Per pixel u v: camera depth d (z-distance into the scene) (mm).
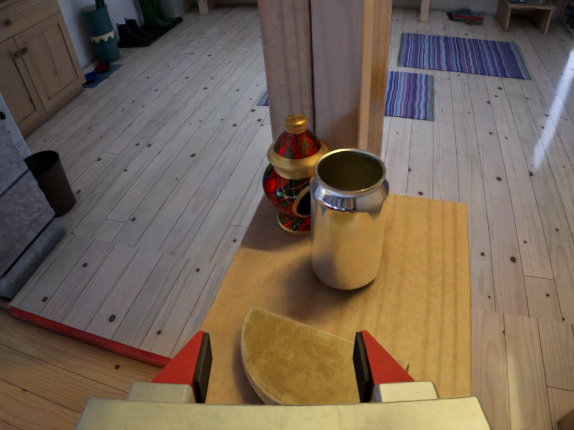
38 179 1720
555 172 1821
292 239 442
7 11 2174
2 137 1422
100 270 1622
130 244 1718
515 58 2782
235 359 344
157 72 3057
